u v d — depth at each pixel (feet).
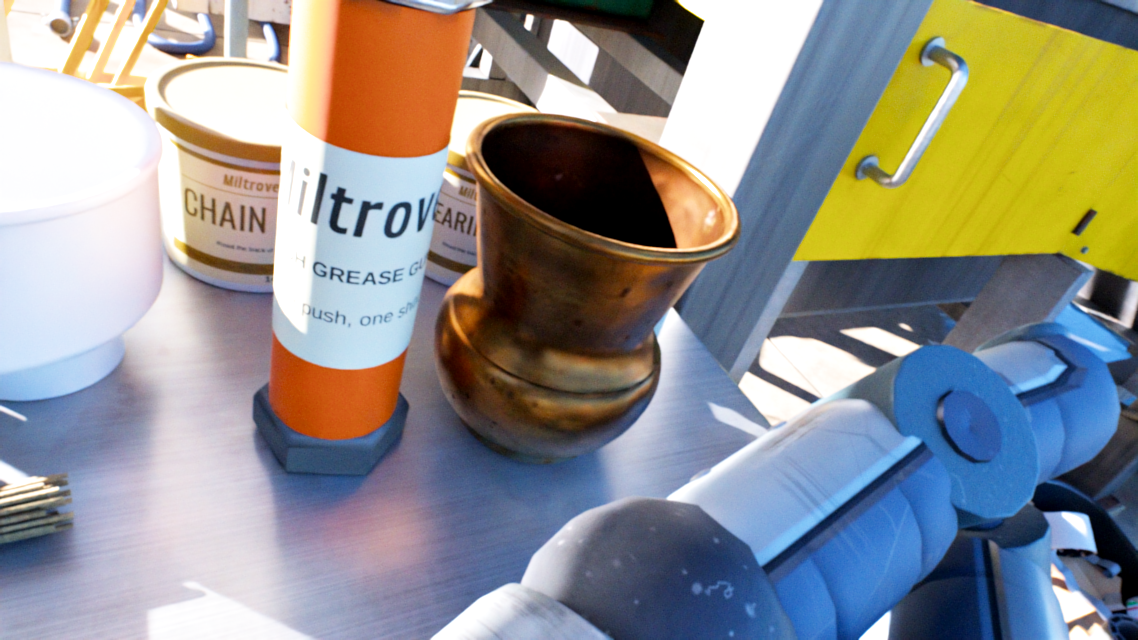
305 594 0.873
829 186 1.803
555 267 0.890
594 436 1.053
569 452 1.077
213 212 1.170
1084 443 0.246
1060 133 2.854
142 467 0.943
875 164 2.415
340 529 0.957
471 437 1.155
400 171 0.763
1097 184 3.286
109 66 7.840
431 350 1.292
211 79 1.231
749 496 0.188
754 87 1.588
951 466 0.209
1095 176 3.227
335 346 0.881
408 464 1.075
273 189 1.161
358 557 0.932
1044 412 0.235
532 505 1.082
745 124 1.618
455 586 0.940
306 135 0.739
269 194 1.164
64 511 0.867
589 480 1.156
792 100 1.553
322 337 0.873
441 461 1.098
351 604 0.880
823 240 2.584
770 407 6.444
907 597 0.243
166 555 0.861
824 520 0.185
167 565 0.852
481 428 1.066
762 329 3.439
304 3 0.678
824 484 0.192
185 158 1.129
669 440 1.289
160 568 0.847
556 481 1.134
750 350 3.512
